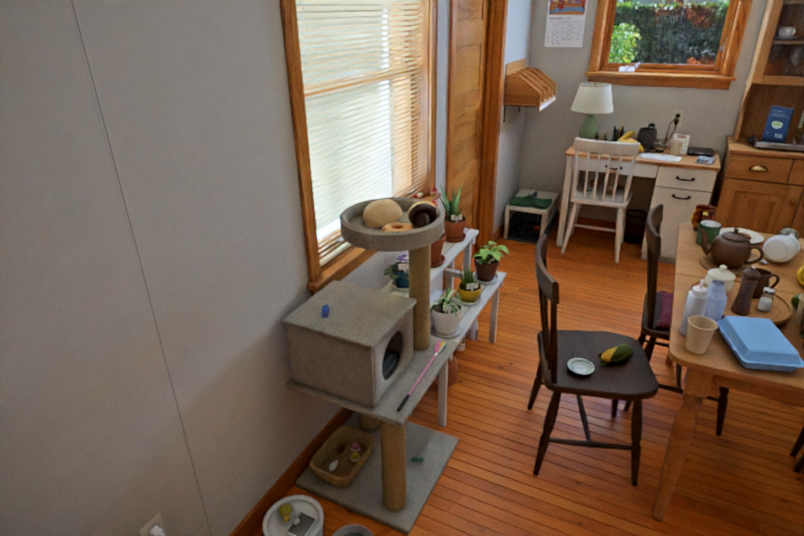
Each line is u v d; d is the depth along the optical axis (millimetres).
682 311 1798
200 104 1339
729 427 2335
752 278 1656
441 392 2280
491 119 3619
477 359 2812
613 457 2189
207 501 1650
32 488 1129
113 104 1131
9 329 1026
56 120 1033
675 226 3652
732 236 2022
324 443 2142
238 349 1648
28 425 1095
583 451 2221
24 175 999
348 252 2152
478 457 2199
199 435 1562
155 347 1354
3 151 960
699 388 1624
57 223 1072
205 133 1371
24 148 990
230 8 1368
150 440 1397
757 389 1564
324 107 1887
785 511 1946
